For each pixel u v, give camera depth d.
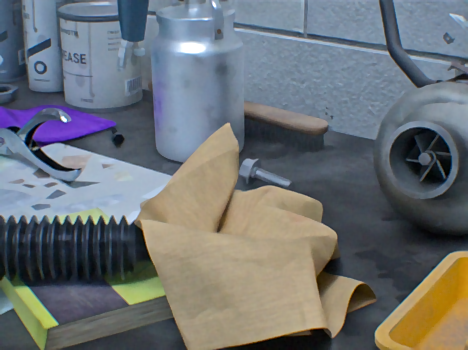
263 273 0.538
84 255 0.585
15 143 0.870
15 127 0.887
